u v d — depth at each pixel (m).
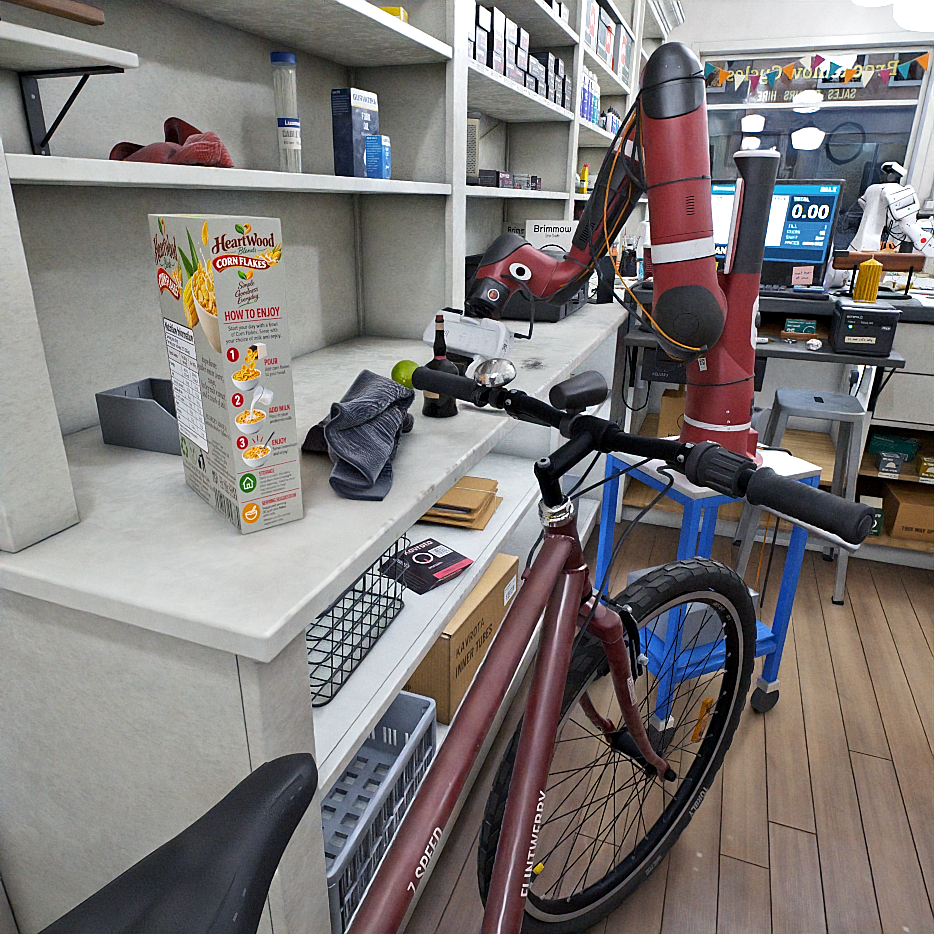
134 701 0.692
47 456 0.701
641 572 1.655
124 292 1.091
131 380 1.130
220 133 1.238
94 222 1.022
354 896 1.055
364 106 1.350
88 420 1.062
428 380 0.946
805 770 1.495
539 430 1.735
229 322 0.654
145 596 0.615
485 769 1.488
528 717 0.756
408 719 1.328
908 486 2.427
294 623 0.601
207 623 0.583
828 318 2.580
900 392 2.156
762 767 1.503
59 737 0.767
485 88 1.866
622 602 0.928
